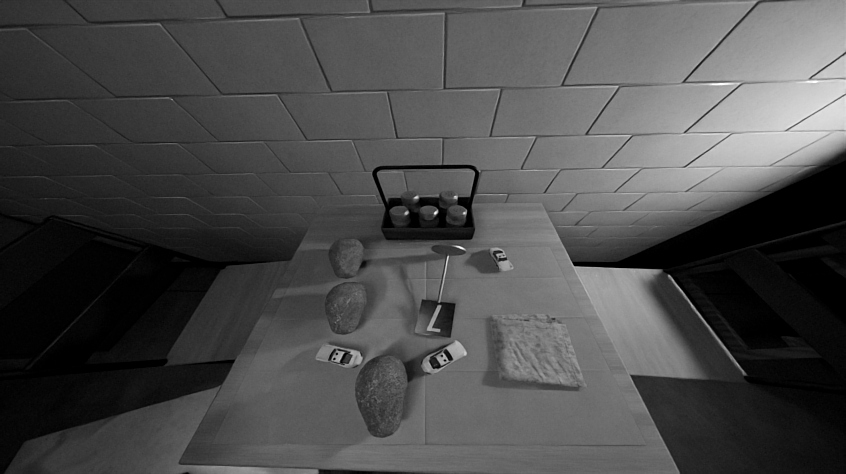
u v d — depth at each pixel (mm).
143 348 981
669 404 799
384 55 323
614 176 550
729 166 515
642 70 336
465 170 539
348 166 530
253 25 294
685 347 553
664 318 604
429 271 419
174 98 384
